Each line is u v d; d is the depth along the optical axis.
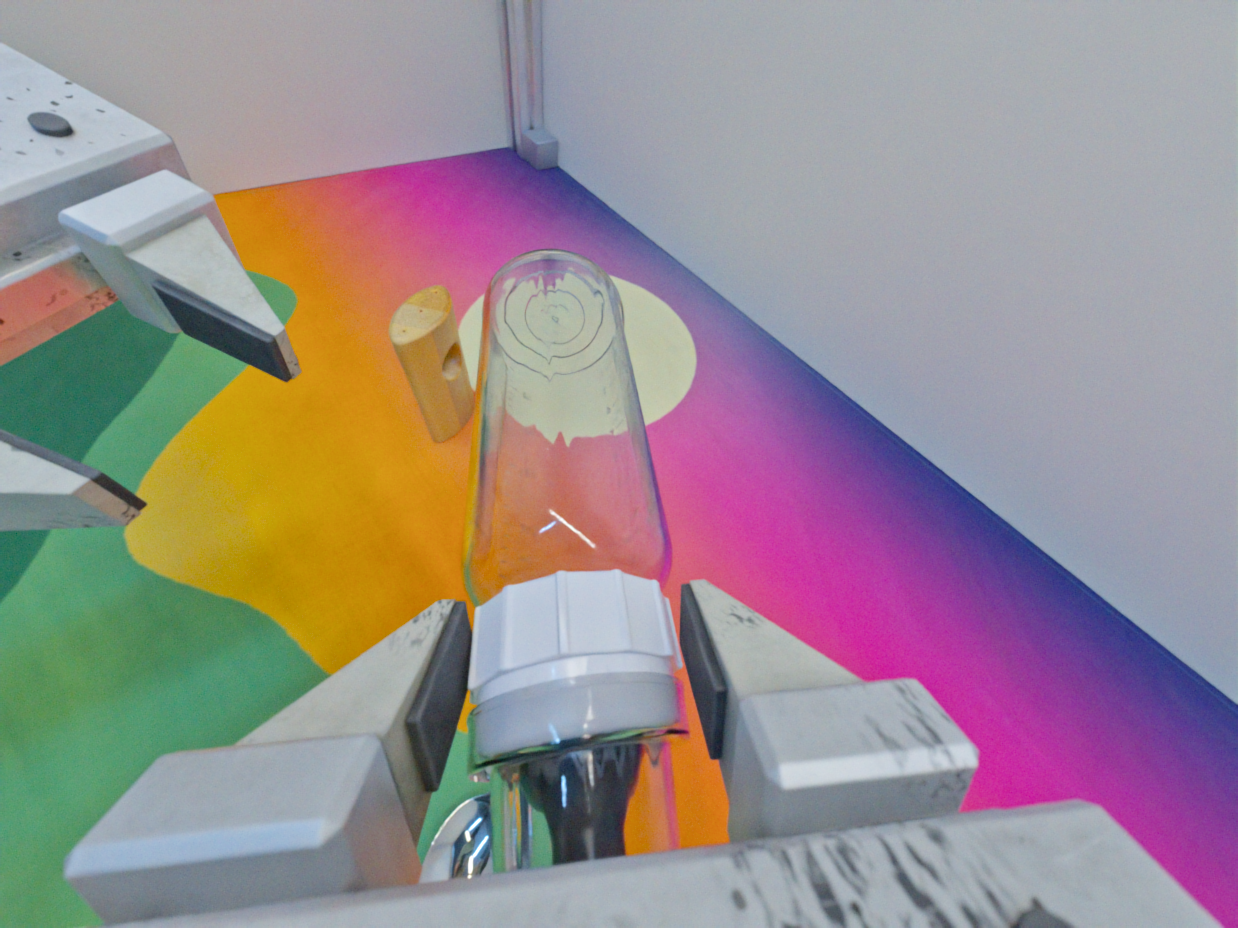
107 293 0.108
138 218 0.093
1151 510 0.313
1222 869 0.267
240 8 0.405
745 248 0.466
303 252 0.452
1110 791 0.282
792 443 0.408
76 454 0.301
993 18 0.260
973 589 0.350
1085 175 0.262
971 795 0.268
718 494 0.363
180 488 0.299
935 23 0.279
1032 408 0.338
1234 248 0.235
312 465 0.323
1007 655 0.323
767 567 0.333
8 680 0.230
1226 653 0.319
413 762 0.063
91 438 0.309
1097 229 0.269
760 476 0.381
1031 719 0.300
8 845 0.198
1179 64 0.221
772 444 0.403
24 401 0.316
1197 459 0.283
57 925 0.188
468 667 0.085
